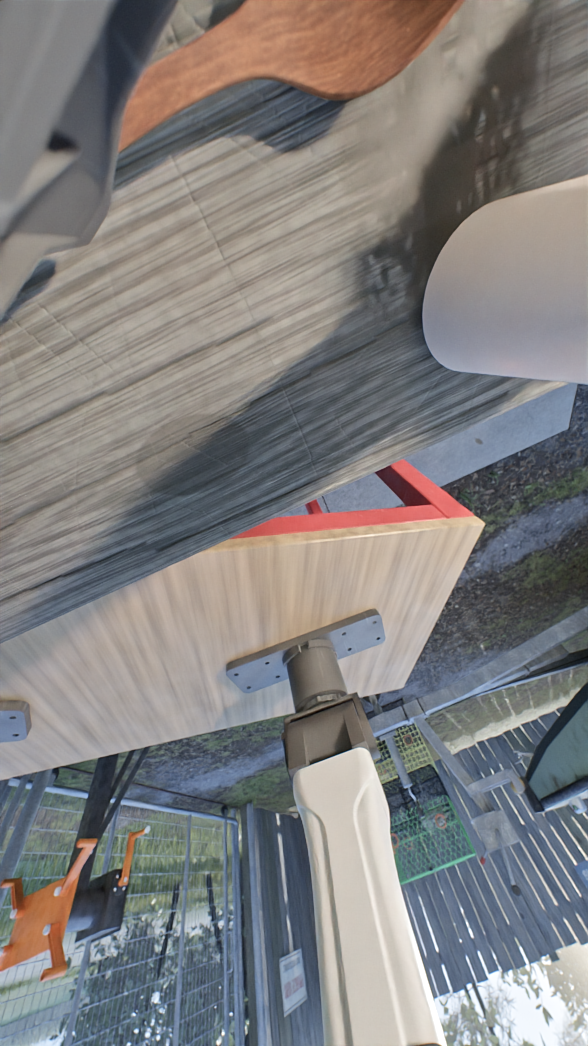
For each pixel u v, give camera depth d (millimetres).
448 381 147
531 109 99
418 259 115
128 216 92
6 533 140
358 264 112
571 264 71
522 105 97
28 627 175
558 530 1831
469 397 154
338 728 260
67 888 1078
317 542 277
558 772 1511
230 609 302
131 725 386
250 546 263
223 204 95
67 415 118
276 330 118
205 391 125
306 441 148
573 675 3670
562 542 1917
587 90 99
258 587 293
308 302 115
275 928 3069
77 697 327
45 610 170
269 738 2647
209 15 76
